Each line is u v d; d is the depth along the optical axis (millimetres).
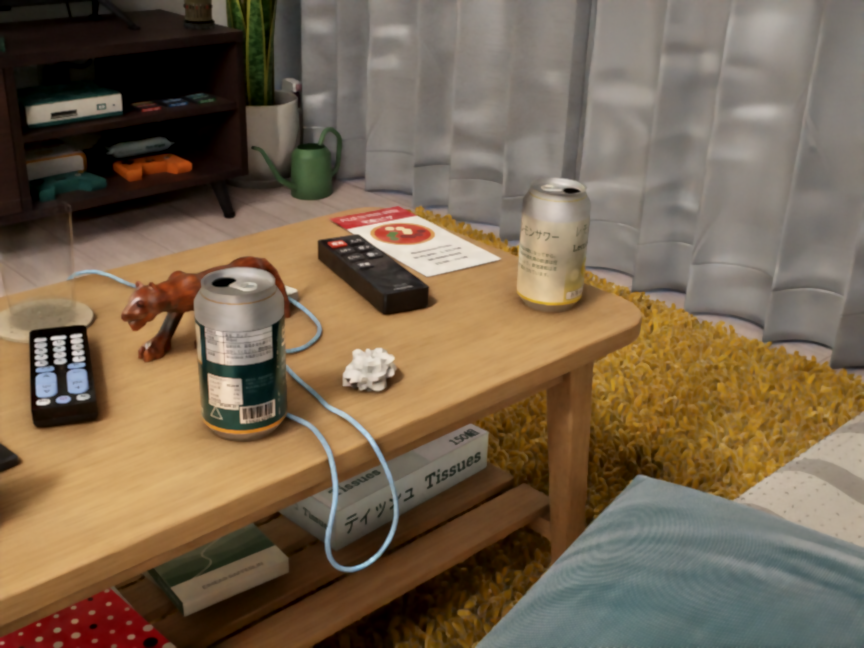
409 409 861
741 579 502
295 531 1104
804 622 472
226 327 760
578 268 1029
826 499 734
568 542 1141
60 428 816
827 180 1778
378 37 2456
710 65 1907
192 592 964
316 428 811
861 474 765
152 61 2513
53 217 2390
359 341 972
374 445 814
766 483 757
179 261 1136
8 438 800
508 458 1498
